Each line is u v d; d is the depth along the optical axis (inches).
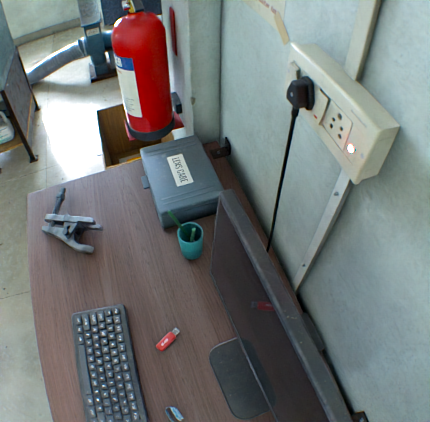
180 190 31.93
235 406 22.83
